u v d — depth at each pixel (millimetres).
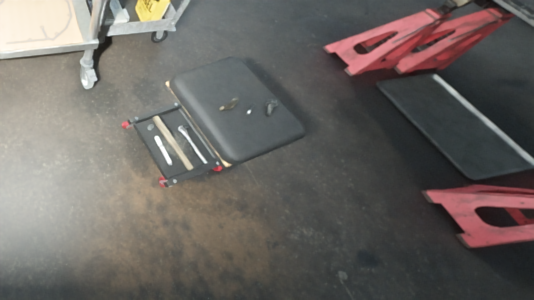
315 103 1162
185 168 918
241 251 862
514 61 1303
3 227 891
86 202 935
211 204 937
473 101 1177
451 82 1231
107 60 1277
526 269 844
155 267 836
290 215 920
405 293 808
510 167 1017
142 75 1232
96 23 847
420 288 815
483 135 1087
